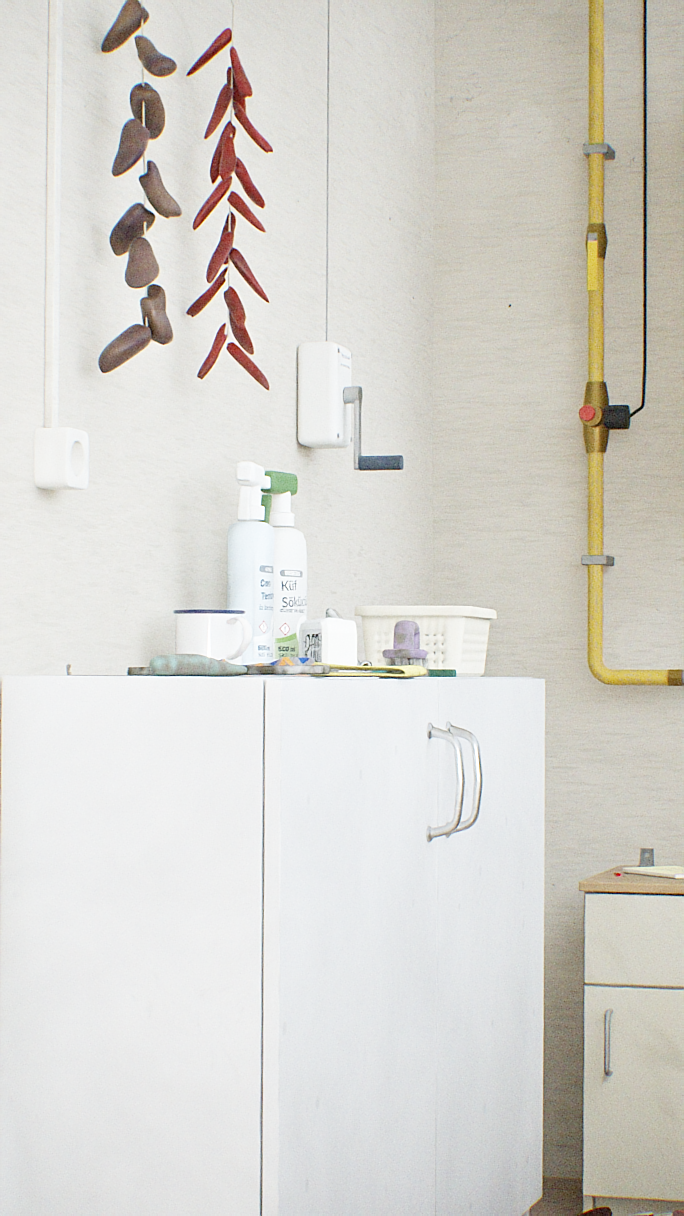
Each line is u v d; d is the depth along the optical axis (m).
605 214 4.478
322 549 3.912
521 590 4.504
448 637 3.667
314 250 3.875
